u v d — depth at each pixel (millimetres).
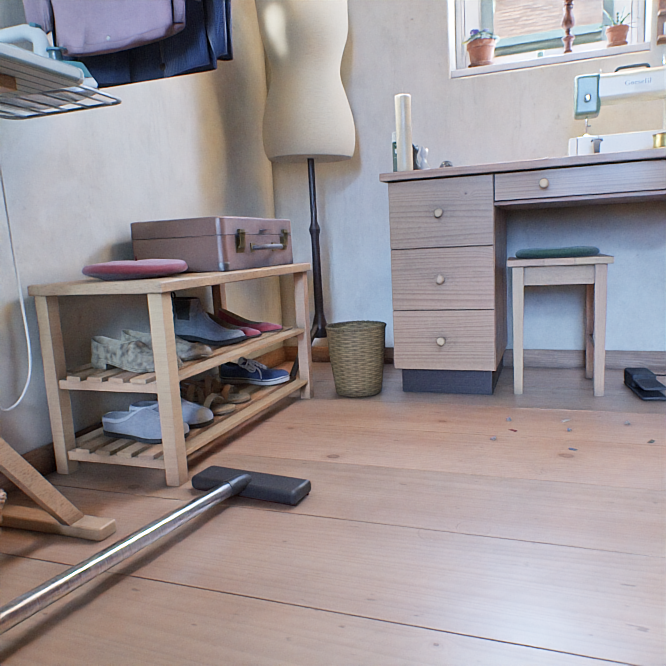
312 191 2284
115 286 1298
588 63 2143
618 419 1664
